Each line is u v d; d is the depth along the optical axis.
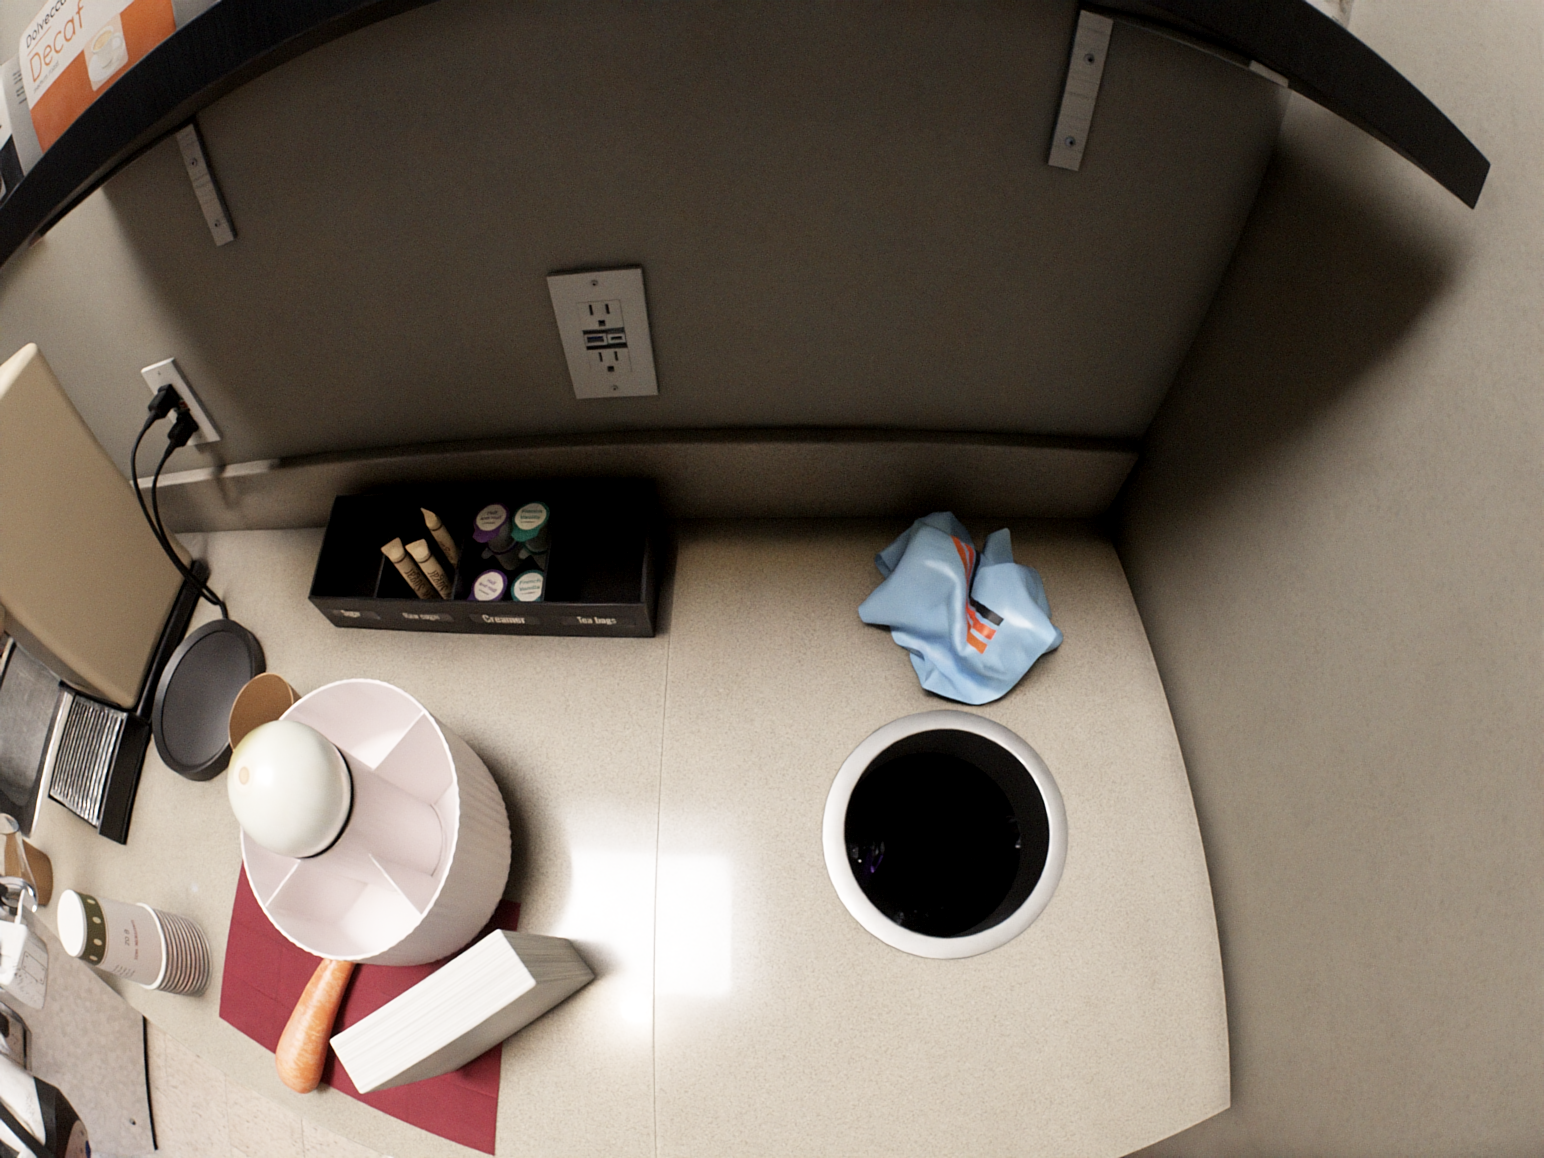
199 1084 0.598
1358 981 0.188
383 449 0.504
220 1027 0.246
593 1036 0.317
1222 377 0.396
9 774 0.330
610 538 0.565
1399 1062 0.119
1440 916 0.143
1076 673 0.492
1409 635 0.217
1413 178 0.161
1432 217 0.157
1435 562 0.198
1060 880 0.386
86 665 0.311
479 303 0.400
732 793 0.432
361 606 0.465
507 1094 0.280
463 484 0.530
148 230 0.264
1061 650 0.505
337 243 0.336
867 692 0.483
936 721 0.465
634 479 0.537
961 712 0.470
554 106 0.289
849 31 0.262
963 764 0.816
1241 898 0.333
